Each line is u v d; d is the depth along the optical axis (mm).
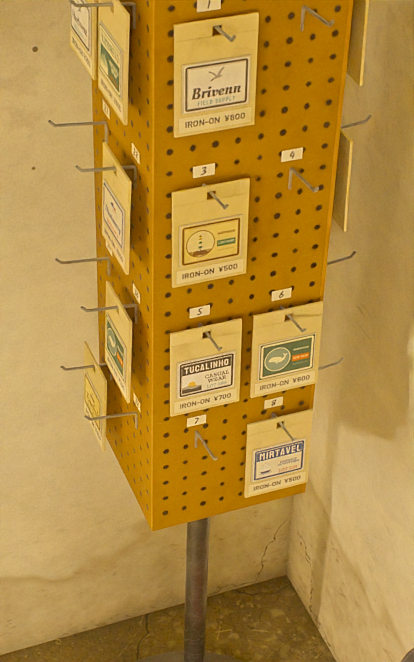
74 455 2175
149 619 2449
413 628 2055
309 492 2344
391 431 1985
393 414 1967
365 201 1913
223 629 2436
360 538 2175
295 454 1712
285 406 1696
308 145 1478
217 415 1662
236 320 1554
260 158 1464
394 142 1799
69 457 2174
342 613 2315
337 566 2292
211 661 2356
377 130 1837
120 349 1594
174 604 2473
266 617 2460
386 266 1892
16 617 2341
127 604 2426
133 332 1629
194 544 1923
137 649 2396
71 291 1987
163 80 1367
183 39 1322
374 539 2123
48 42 1751
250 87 1378
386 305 1916
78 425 2142
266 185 1488
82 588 2360
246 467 1696
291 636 2428
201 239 1463
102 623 2431
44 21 1733
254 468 1699
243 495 1761
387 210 1856
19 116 1795
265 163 1471
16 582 2292
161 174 1430
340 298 2059
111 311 1608
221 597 2493
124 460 1801
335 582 2316
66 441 2152
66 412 2117
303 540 2420
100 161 1613
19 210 1877
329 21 1399
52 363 2051
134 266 1567
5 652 2381
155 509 1717
